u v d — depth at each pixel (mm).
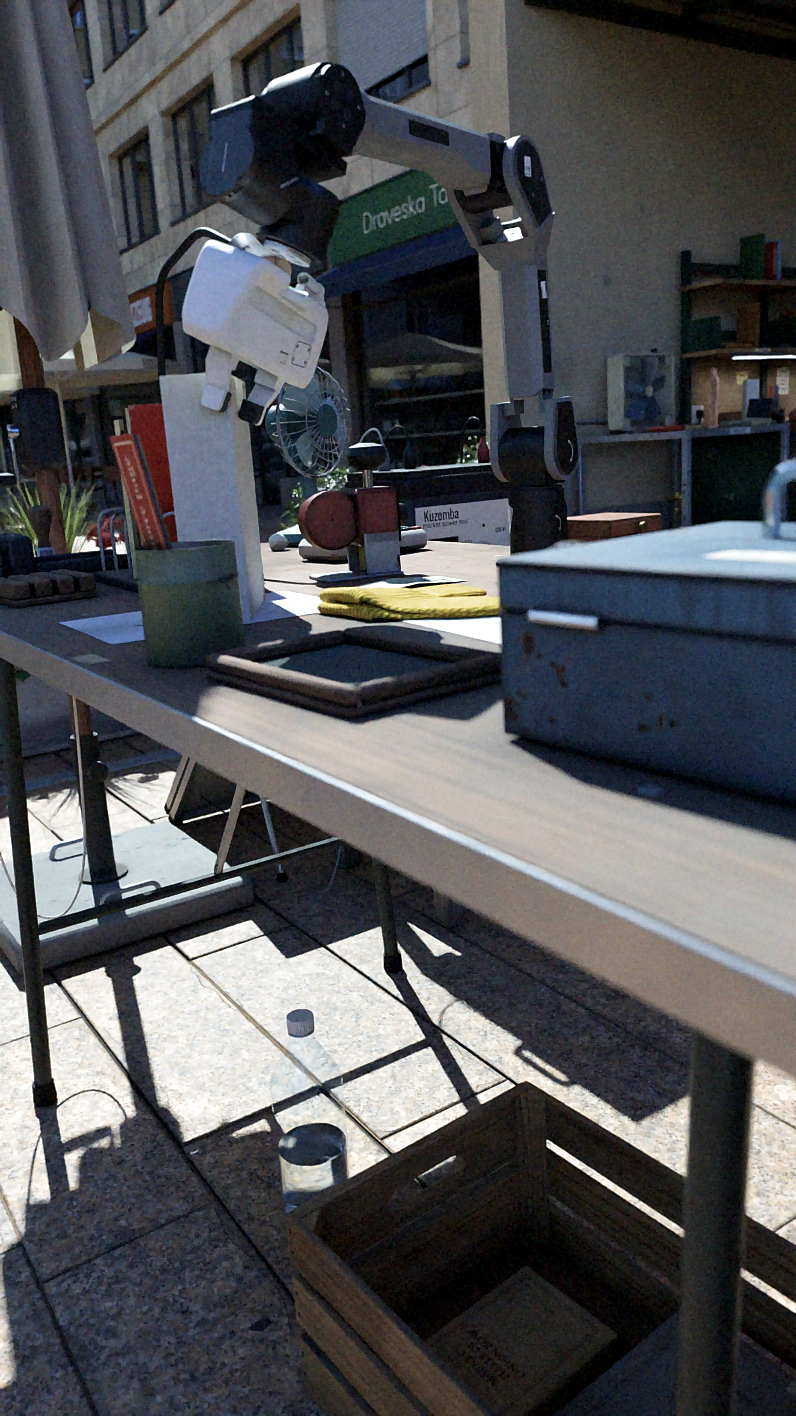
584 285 4811
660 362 5019
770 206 5391
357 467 1174
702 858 360
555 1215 1150
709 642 410
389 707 587
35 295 1806
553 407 1139
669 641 425
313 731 555
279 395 1547
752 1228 926
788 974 281
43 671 865
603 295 4882
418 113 947
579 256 4767
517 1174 1150
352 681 637
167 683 698
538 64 4475
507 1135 1130
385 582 1108
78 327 1796
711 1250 428
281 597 1068
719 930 308
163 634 742
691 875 347
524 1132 1138
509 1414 949
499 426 1187
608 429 4930
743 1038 292
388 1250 1047
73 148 1803
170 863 2213
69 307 1795
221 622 747
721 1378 441
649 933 316
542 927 360
